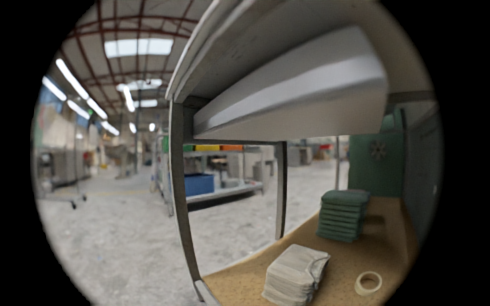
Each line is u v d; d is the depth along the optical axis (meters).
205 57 0.169
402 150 0.660
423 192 0.269
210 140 0.429
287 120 0.193
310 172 3.668
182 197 0.351
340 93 0.090
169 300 0.319
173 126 0.340
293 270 0.250
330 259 0.368
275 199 1.725
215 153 1.523
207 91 0.358
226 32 0.122
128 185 2.358
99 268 0.314
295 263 0.275
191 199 1.346
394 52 0.084
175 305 0.300
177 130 0.347
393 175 0.744
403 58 0.079
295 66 0.122
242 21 0.104
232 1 0.094
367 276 0.194
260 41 0.170
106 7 1.021
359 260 0.292
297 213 1.233
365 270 0.229
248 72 0.269
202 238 0.888
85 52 2.073
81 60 2.258
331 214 0.519
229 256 0.695
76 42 1.287
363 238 0.407
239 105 0.198
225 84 0.324
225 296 0.277
